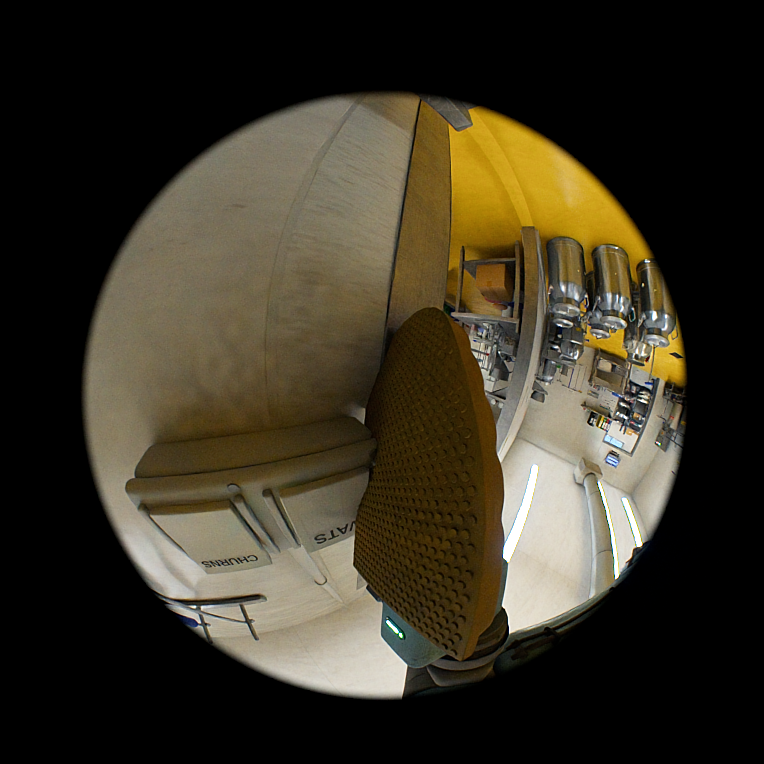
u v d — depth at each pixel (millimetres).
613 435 2630
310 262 75
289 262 68
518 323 991
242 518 52
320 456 79
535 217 435
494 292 1255
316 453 81
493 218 661
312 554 164
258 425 88
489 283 1157
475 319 1355
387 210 83
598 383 1864
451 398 56
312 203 55
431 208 98
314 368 102
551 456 3058
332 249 78
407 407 79
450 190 98
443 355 65
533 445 3647
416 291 126
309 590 210
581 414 2511
